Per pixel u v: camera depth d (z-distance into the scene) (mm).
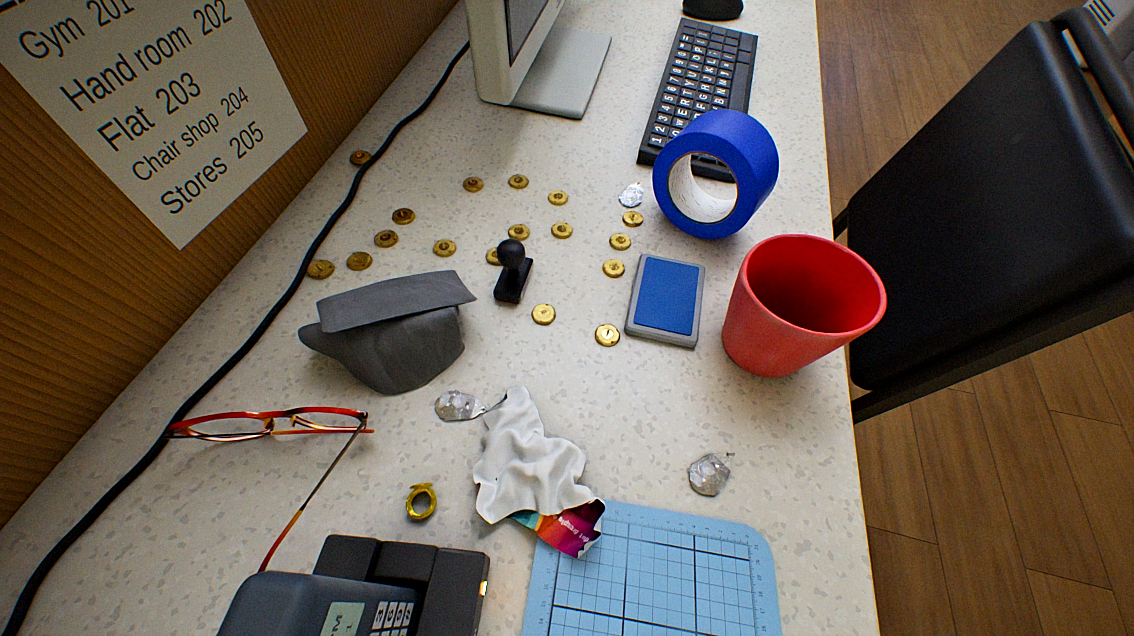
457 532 330
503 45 443
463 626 274
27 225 301
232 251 449
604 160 571
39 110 295
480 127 597
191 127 387
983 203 478
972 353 451
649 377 405
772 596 314
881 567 1017
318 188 520
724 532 335
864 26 2395
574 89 632
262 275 450
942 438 1187
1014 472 1147
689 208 496
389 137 566
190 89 381
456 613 277
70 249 326
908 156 636
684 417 386
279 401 380
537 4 503
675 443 373
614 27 753
